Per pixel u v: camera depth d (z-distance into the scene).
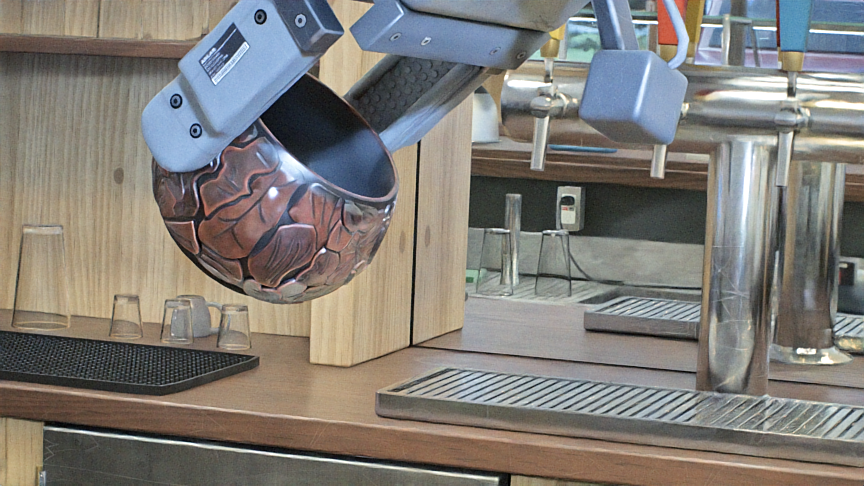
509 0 0.743
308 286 0.786
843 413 2.652
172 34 3.273
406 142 0.831
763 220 2.755
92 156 3.342
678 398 2.761
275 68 0.725
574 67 2.817
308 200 0.761
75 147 3.350
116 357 2.959
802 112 2.666
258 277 0.774
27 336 3.109
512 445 2.549
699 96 2.742
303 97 0.822
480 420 2.606
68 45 3.088
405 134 0.827
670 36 2.665
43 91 3.355
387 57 0.824
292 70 0.729
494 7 0.742
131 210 3.333
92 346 3.026
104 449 2.719
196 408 2.673
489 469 2.563
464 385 2.732
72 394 2.726
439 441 2.577
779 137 2.627
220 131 0.741
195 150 0.749
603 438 2.561
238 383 2.843
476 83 0.818
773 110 2.711
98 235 3.357
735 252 2.757
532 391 2.710
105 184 3.341
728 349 2.776
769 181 2.751
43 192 3.378
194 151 0.750
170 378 2.811
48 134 3.362
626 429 2.550
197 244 0.773
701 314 2.804
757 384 2.791
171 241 3.318
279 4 0.722
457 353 3.178
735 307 2.767
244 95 0.733
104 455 2.720
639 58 0.693
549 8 0.766
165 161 0.756
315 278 0.780
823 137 2.699
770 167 2.748
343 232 0.772
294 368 2.981
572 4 0.773
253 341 3.205
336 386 2.854
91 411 2.720
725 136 2.740
